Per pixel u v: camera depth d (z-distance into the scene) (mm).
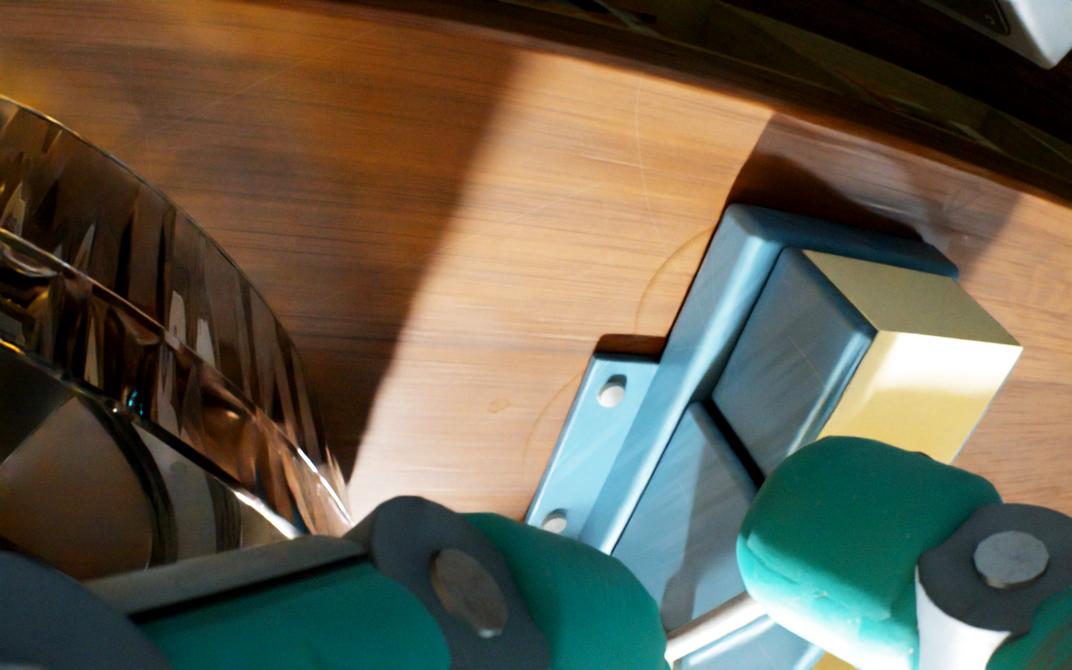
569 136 209
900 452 75
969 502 66
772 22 1098
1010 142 1264
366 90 186
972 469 376
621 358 255
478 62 190
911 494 68
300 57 176
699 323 241
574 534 297
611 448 276
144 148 176
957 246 277
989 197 268
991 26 220
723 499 229
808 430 210
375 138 194
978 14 222
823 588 70
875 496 70
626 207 227
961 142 287
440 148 200
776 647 202
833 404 206
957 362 213
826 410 207
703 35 1076
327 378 230
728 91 215
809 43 1135
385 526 53
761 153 229
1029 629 53
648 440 262
